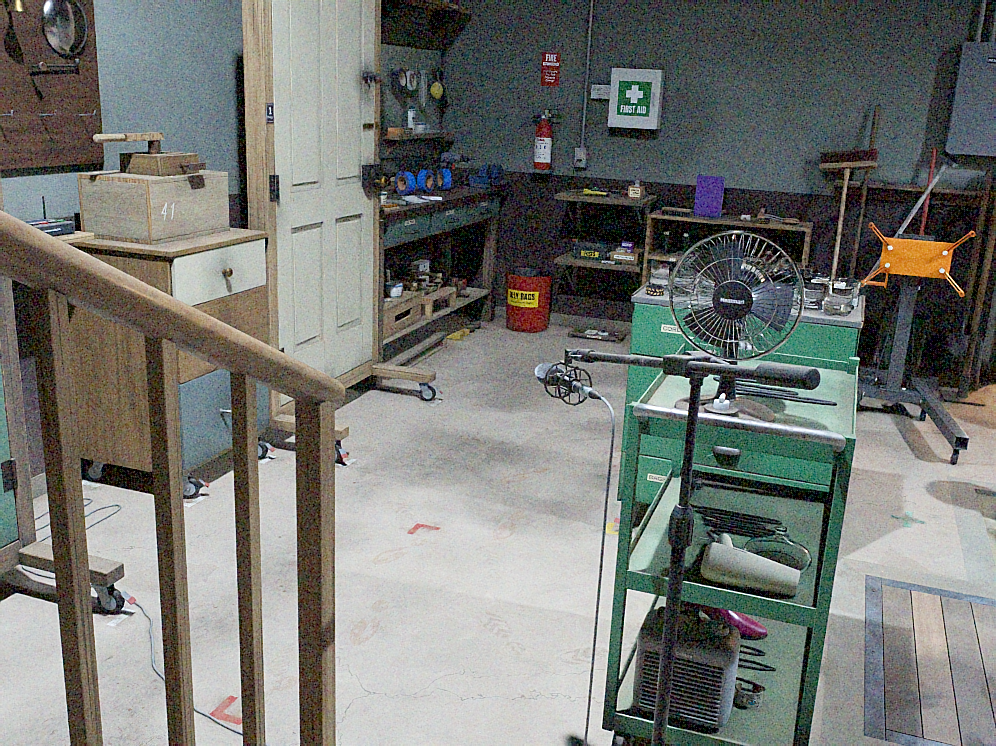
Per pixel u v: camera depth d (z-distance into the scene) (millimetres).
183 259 3294
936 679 2649
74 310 3436
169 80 3871
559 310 6433
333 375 4429
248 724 1255
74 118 3407
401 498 3641
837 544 1913
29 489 2804
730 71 5704
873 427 4708
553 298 6426
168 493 1019
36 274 803
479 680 2545
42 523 3306
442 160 6033
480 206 5950
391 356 5274
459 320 6470
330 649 1403
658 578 2065
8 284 2634
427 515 3508
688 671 2138
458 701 2454
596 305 6337
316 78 3960
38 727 2285
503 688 2516
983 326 5579
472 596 2964
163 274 3265
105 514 3395
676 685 2157
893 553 3386
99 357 3451
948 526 3627
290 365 1188
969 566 3317
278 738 2285
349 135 4282
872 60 5437
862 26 5412
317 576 1348
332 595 1385
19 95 3175
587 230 6232
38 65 3149
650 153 5980
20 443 2750
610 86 5927
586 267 6296
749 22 5604
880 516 3687
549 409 4744
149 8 3712
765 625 2628
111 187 3322
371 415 4536
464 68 6247
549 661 2645
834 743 2363
